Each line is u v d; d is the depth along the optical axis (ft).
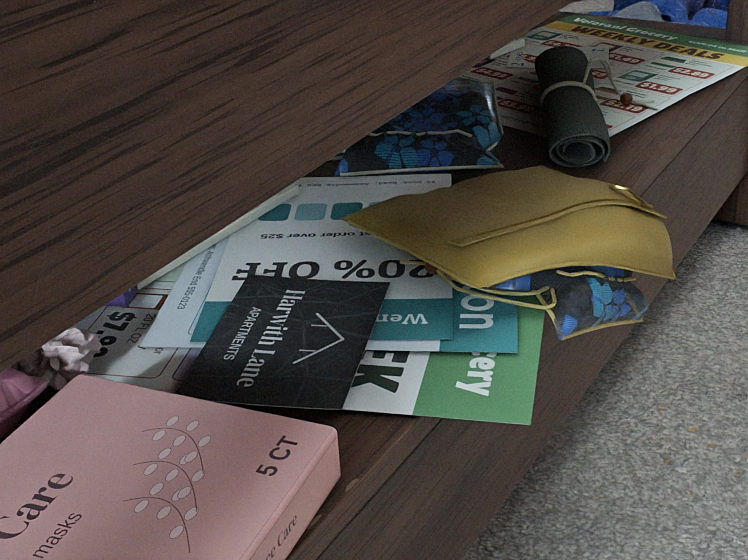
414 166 2.492
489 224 1.993
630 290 2.093
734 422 2.662
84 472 1.474
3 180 0.897
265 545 1.359
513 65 3.152
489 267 1.848
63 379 1.790
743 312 3.104
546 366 2.174
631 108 2.809
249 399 1.734
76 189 0.969
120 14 0.969
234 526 1.363
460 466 1.895
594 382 2.841
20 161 0.908
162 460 1.488
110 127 0.989
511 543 2.335
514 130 2.741
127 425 1.563
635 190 2.438
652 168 2.516
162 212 1.076
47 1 0.896
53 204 0.950
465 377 1.782
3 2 0.858
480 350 1.836
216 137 1.123
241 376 1.792
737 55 3.130
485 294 1.954
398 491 1.696
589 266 2.019
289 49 1.199
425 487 1.784
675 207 2.770
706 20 5.059
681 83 2.947
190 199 1.109
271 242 2.224
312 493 1.477
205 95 1.094
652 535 2.333
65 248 0.973
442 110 2.646
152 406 1.601
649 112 2.777
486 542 2.341
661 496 2.441
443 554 1.916
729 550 2.282
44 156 0.929
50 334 0.980
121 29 0.974
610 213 2.017
